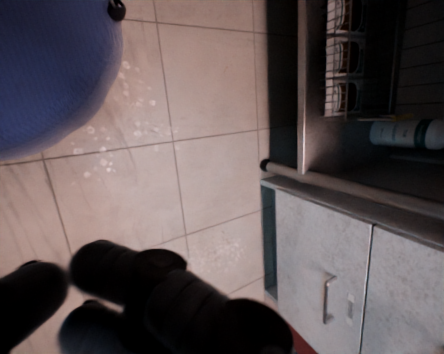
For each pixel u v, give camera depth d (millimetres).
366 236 499
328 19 581
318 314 679
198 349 66
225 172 760
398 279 458
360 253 520
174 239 718
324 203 605
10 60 332
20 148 376
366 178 761
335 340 639
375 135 762
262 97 774
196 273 782
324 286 583
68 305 604
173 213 698
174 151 664
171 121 642
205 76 664
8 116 342
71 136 536
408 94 895
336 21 583
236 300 77
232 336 62
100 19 376
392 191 473
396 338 485
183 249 739
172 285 79
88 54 375
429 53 818
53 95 363
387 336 502
